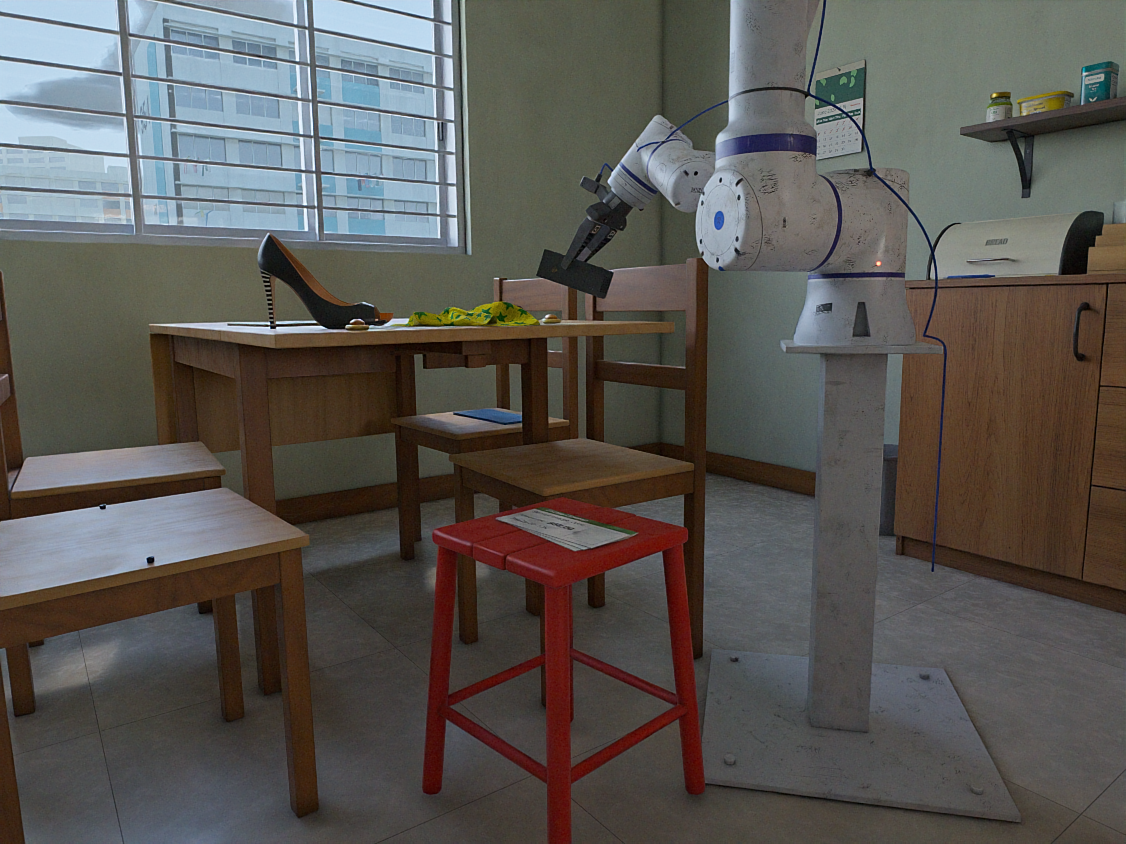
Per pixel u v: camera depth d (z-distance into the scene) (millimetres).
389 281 2916
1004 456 2067
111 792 1236
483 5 3022
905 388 2283
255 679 1618
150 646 1782
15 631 908
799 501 3039
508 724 1434
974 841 1100
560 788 983
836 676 1361
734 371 3412
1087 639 1756
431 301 3029
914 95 2629
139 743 1378
